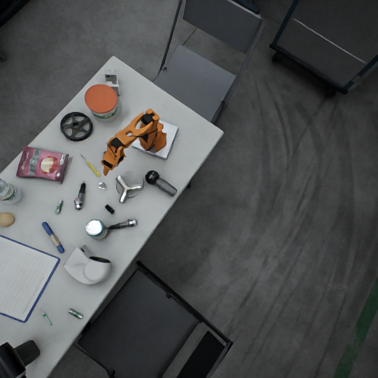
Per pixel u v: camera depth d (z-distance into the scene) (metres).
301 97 2.346
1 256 1.155
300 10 1.899
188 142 1.354
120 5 2.366
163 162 1.318
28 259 1.162
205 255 1.974
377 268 2.079
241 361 1.847
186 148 1.346
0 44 2.178
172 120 1.372
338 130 2.309
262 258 2.010
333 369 1.895
